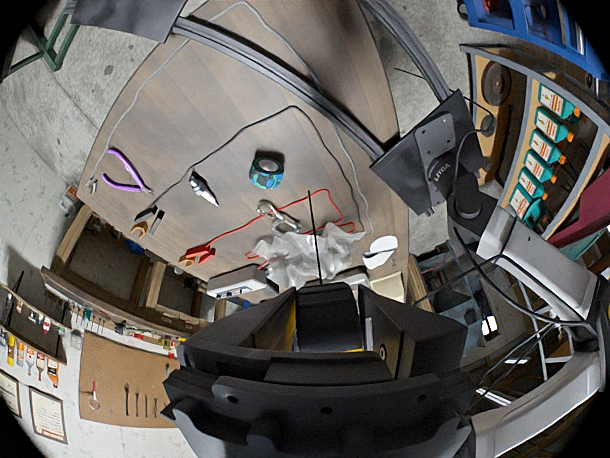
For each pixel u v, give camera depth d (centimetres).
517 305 9.2
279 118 23.6
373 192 35.6
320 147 27.7
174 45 13.1
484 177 117.1
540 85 21.8
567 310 5.7
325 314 9.7
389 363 5.6
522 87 55.1
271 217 36.1
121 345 103.7
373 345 7.7
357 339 8.7
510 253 13.8
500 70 46.2
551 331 194.0
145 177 27.2
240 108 21.8
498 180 115.8
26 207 43.4
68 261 78.3
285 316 9.3
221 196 33.2
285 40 15.3
